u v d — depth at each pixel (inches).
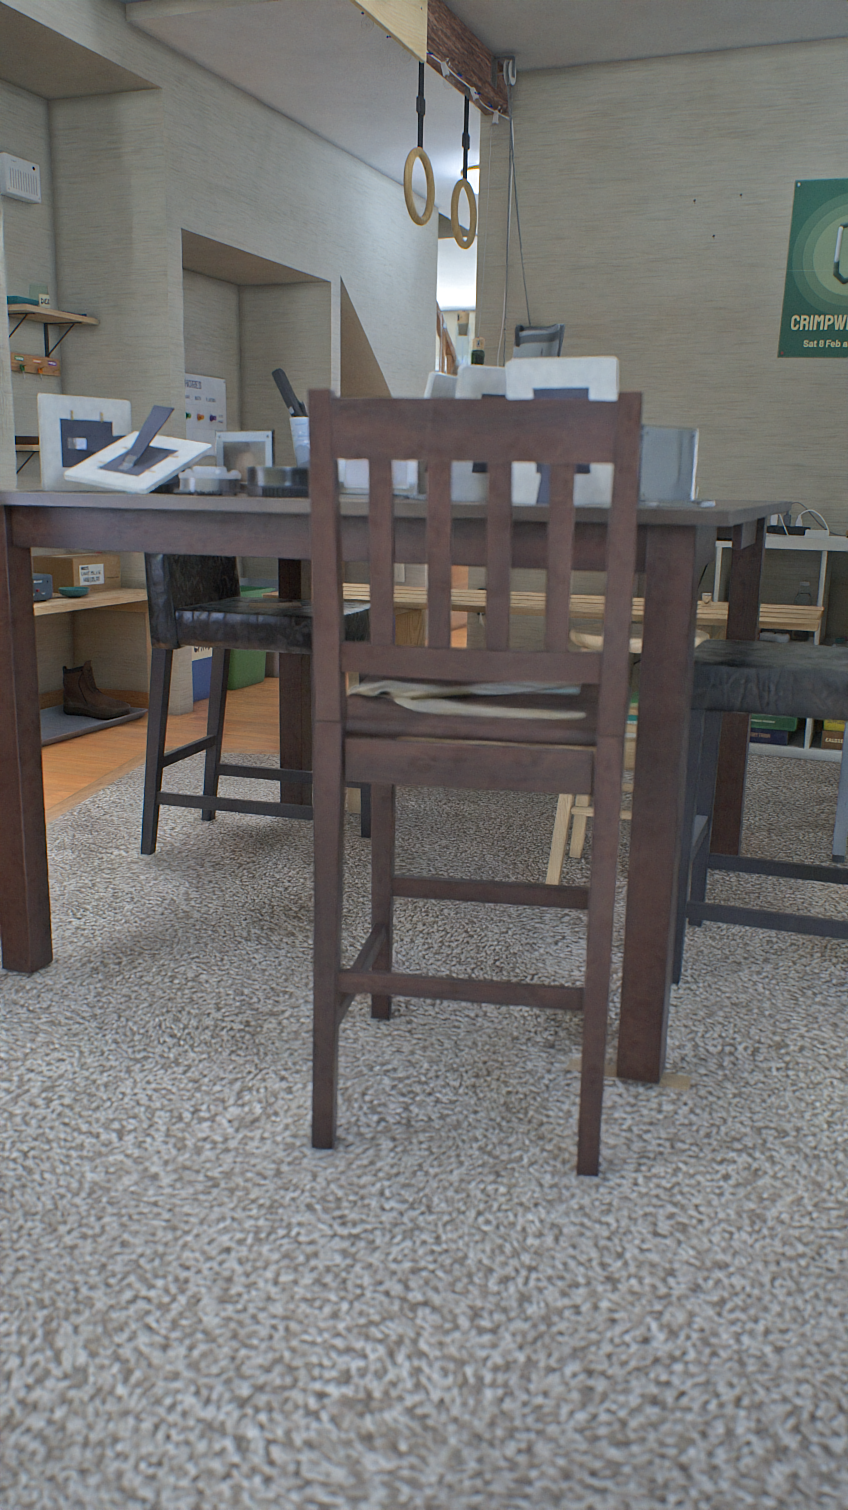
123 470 83.35
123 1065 78.08
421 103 154.84
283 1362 52.14
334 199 223.71
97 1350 52.64
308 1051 80.47
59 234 182.45
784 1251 60.37
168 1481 45.85
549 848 126.17
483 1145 69.48
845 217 168.13
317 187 217.17
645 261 178.91
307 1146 69.03
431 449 58.48
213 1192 64.42
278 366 233.10
